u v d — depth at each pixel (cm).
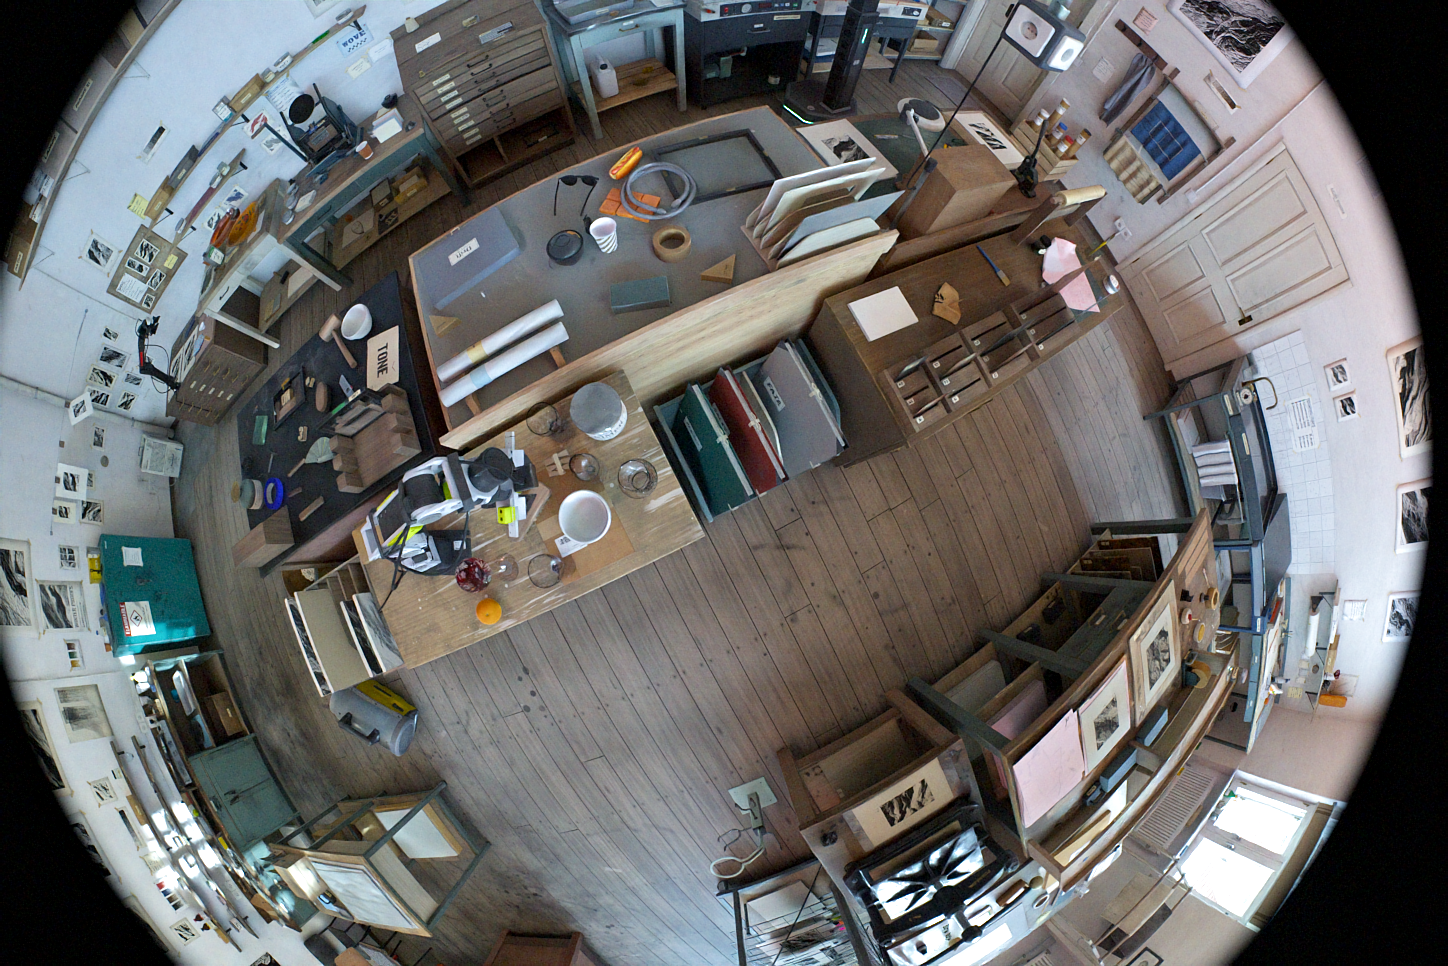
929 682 182.8
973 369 119.4
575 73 212.5
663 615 188.8
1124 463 199.0
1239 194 71.6
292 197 139.0
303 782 162.5
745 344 151.0
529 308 114.2
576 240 108.0
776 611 189.1
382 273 216.3
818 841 112.3
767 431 165.5
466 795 171.1
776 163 122.3
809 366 156.3
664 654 186.1
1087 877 76.5
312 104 102.6
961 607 188.3
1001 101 236.9
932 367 119.2
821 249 111.7
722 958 150.9
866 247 112.1
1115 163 157.9
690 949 152.8
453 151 181.7
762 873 165.5
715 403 156.8
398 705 169.9
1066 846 81.9
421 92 132.3
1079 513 194.6
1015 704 126.1
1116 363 209.4
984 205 114.9
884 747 154.6
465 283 112.3
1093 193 104.2
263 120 96.7
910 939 80.6
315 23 68.8
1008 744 98.2
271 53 63.3
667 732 180.2
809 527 194.6
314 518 105.0
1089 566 167.0
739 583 191.0
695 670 185.0
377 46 112.2
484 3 118.2
